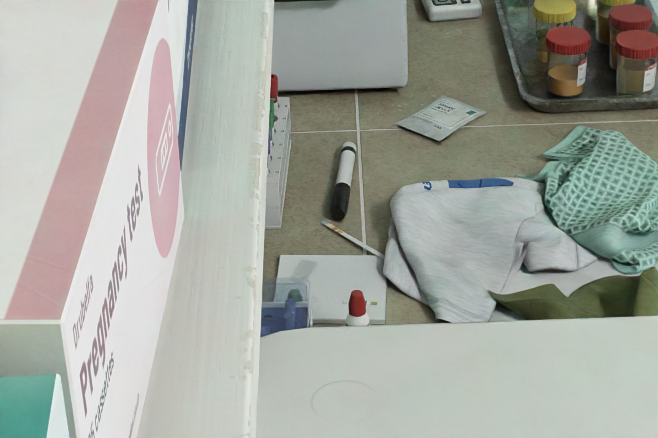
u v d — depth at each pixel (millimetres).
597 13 1817
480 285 1419
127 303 370
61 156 353
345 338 1002
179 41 499
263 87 533
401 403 946
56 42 401
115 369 355
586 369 967
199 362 407
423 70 1797
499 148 1645
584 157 1560
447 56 1824
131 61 391
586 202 1522
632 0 1793
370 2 1684
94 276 331
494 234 1467
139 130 387
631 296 1385
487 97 1738
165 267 428
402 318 1403
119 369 360
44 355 305
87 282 324
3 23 412
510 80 1770
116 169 356
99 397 336
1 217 333
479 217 1487
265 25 572
